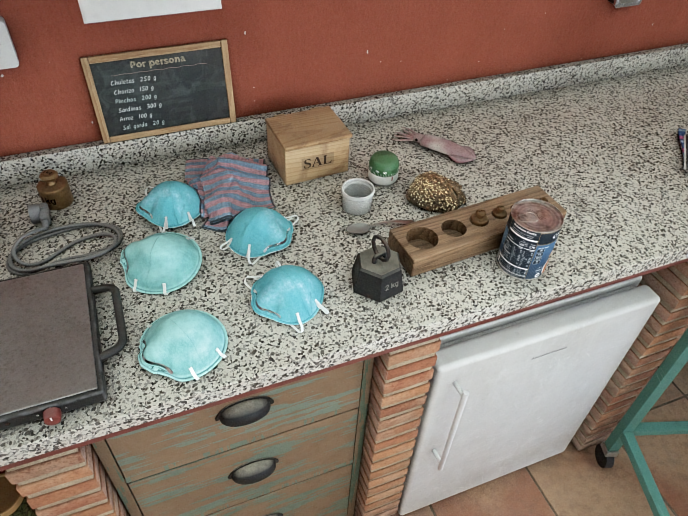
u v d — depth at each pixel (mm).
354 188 1151
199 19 1093
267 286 938
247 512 1302
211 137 1247
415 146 1307
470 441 1405
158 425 952
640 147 1341
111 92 1114
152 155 1224
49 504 924
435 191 1135
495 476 1658
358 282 970
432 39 1311
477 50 1377
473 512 1651
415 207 1155
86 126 1151
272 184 1189
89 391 797
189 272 986
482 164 1268
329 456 1264
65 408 792
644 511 1672
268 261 1032
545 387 1350
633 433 1633
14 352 835
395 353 1004
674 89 1546
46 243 1043
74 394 792
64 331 865
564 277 1033
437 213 1145
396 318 951
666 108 1473
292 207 1140
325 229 1098
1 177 1135
